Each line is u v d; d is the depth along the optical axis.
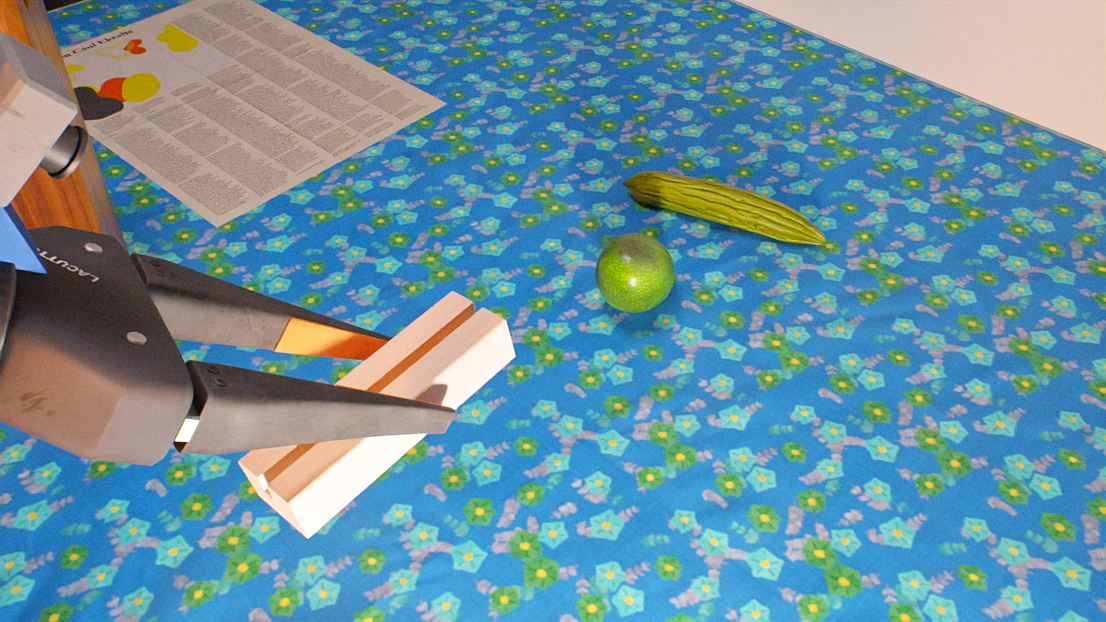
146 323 0.308
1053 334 0.799
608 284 0.765
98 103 1.062
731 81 1.096
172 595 0.628
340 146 1.002
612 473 0.697
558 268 0.861
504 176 0.964
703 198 0.885
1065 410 0.740
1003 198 0.934
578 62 1.129
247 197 0.938
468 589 0.629
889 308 0.822
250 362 0.778
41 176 0.662
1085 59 0.961
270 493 0.378
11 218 0.273
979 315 0.816
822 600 0.624
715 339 0.796
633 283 0.754
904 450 0.712
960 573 0.638
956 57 1.057
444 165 0.978
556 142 1.008
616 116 1.044
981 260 0.868
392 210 0.924
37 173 0.660
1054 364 0.775
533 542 0.655
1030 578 0.636
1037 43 0.987
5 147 0.256
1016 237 0.891
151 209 0.925
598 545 0.653
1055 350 0.786
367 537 0.658
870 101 1.063
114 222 0.816
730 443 0.717
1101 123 0.979
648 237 0.780
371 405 0.360
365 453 0.385
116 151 0.995
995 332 0.801
